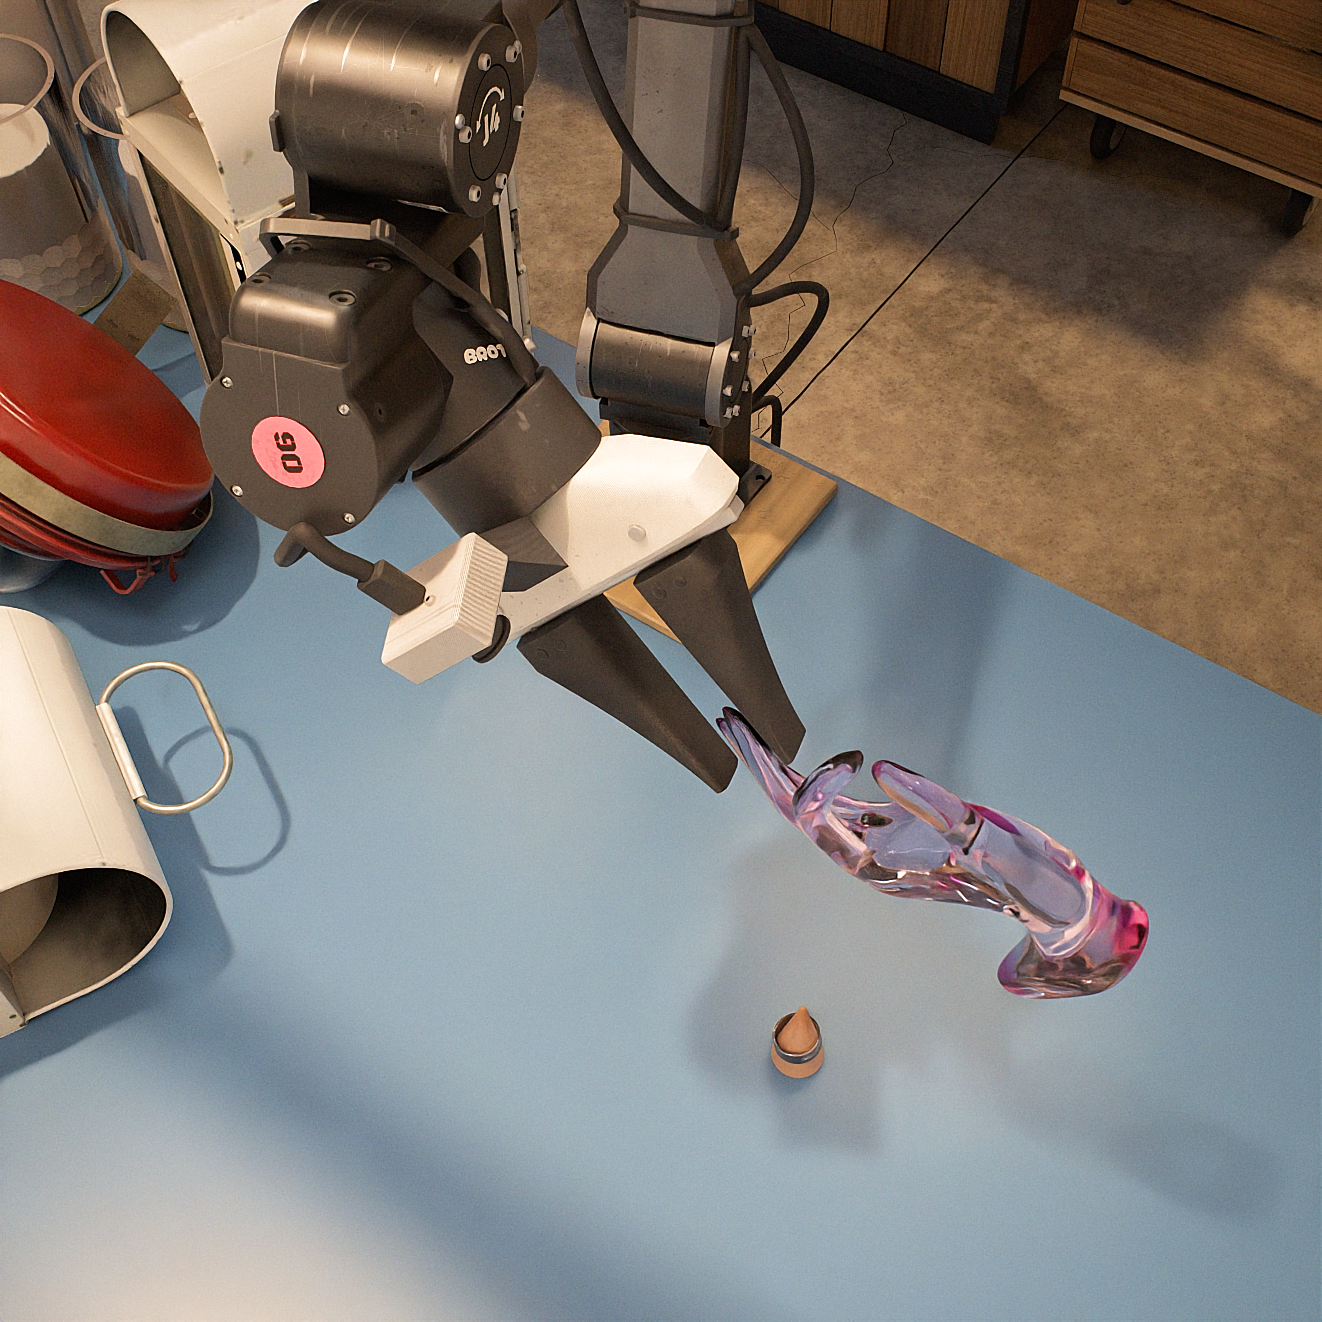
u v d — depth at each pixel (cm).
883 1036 81.3
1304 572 210.5
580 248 248.4
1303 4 215.9
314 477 49.0
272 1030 81.9
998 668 94.0
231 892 86.4
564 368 108.5
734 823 88.4
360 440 47.8
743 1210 76.4
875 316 238.9
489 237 96.3
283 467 49.1
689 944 84.3
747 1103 79.4
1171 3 227.9
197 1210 76.8
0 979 80.2
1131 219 250.5
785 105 77.5
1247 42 224.0
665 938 84.5
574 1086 80.0
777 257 82.5
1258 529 214.7
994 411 227.6
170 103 89.8
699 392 87.6
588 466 54.5
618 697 59.7
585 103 268.9
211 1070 80.7
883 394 229.8
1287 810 88.4
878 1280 74.5
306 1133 78.8
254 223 84.0
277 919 85.4
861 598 97.1
